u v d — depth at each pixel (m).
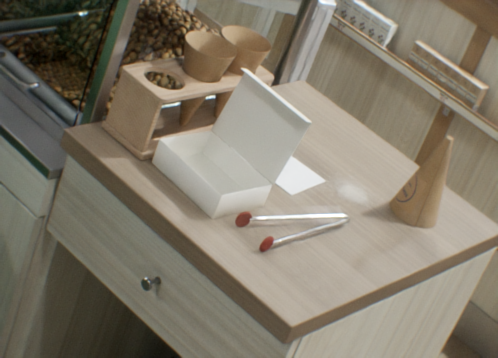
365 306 1.817
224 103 2.043
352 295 1.775
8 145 2.001
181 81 1.921
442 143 1.974
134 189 1.820
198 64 1.916
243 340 1.761
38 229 2.007
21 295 2.082
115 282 1.920
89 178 1.917
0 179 2.031
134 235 1.872
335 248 1.869
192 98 1.962
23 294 2.080
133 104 1.882
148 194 1.820
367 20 3.414
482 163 3.306
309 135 2.155
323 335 1.763
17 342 2.152
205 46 1.978
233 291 1.721
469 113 3.233
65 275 2.105
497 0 3.181
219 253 1.753
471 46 3.258
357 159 2.139
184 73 1.936
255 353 1.750
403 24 3.394
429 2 3.325
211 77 1.933
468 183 3.347
